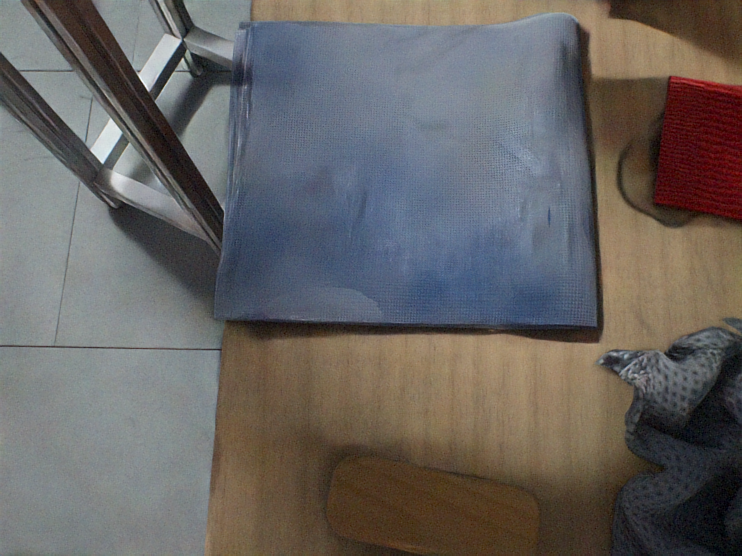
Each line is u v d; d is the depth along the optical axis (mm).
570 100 397
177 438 1256
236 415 367
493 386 368
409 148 400
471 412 364
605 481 353
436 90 410
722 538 333
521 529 315
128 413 1270
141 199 1234
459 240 385
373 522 318
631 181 397
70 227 1373
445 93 410
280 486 357
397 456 359
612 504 350
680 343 342
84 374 1292
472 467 357
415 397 367
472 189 392
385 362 373
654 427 342
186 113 1435
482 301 370
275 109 407
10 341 1313
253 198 392
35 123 1050
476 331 376
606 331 374
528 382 368
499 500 319
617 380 367
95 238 1365
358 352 374
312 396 369
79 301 1331
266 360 374
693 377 333
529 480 354
